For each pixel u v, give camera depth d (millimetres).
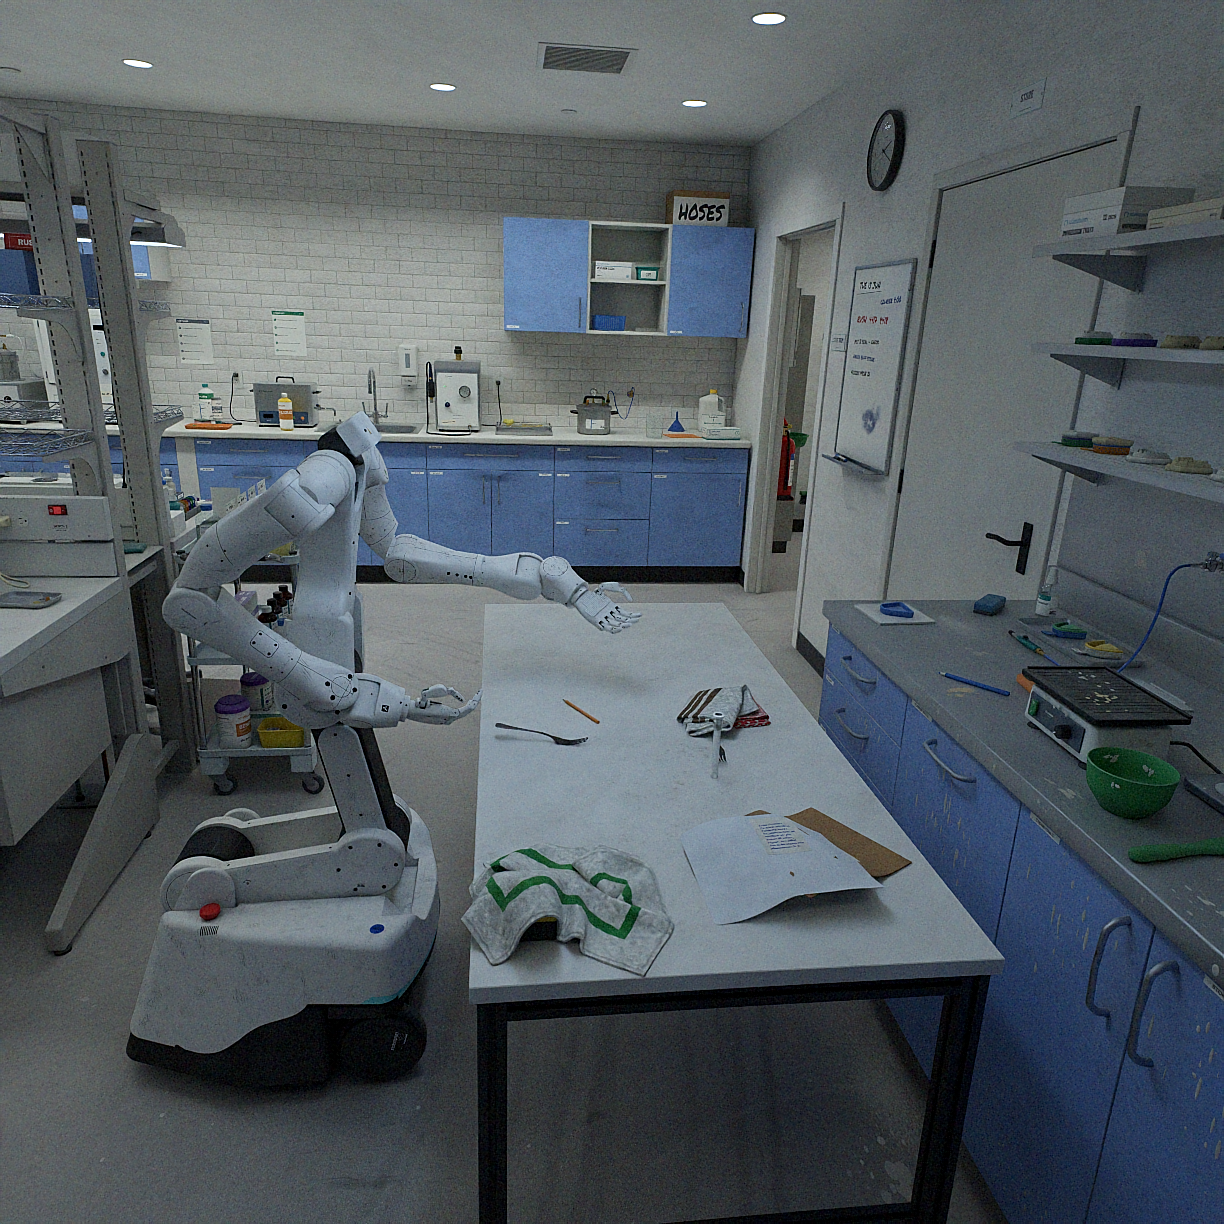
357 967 1833
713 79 4012
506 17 3283
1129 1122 1286
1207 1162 1149
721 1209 1710
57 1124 1850
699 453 5450
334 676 1711
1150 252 2115
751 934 1330
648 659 2389
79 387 2457
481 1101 1280
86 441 2502
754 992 1291
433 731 3588
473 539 5462
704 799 1698
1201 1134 1157
